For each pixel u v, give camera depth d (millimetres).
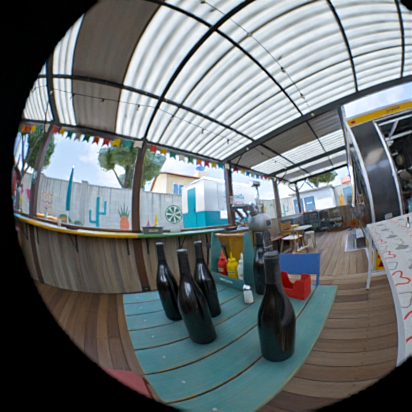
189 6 405
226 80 1482
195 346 165
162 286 299
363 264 1458
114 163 5815
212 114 2099
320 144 3390
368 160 1431
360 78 1278
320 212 5685
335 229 5014
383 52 630
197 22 617
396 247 359
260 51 1110
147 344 110
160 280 308
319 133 2988
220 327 268
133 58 717
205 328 205
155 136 2239
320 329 196
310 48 1017
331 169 5644
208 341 187
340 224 4755
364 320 445
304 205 10759
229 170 3328
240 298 464
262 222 2274
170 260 1772
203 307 234
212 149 3189
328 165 5408
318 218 5327
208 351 154
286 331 146
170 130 2214
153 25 463
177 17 492
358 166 1829
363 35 542
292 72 1408
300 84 1632
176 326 237
